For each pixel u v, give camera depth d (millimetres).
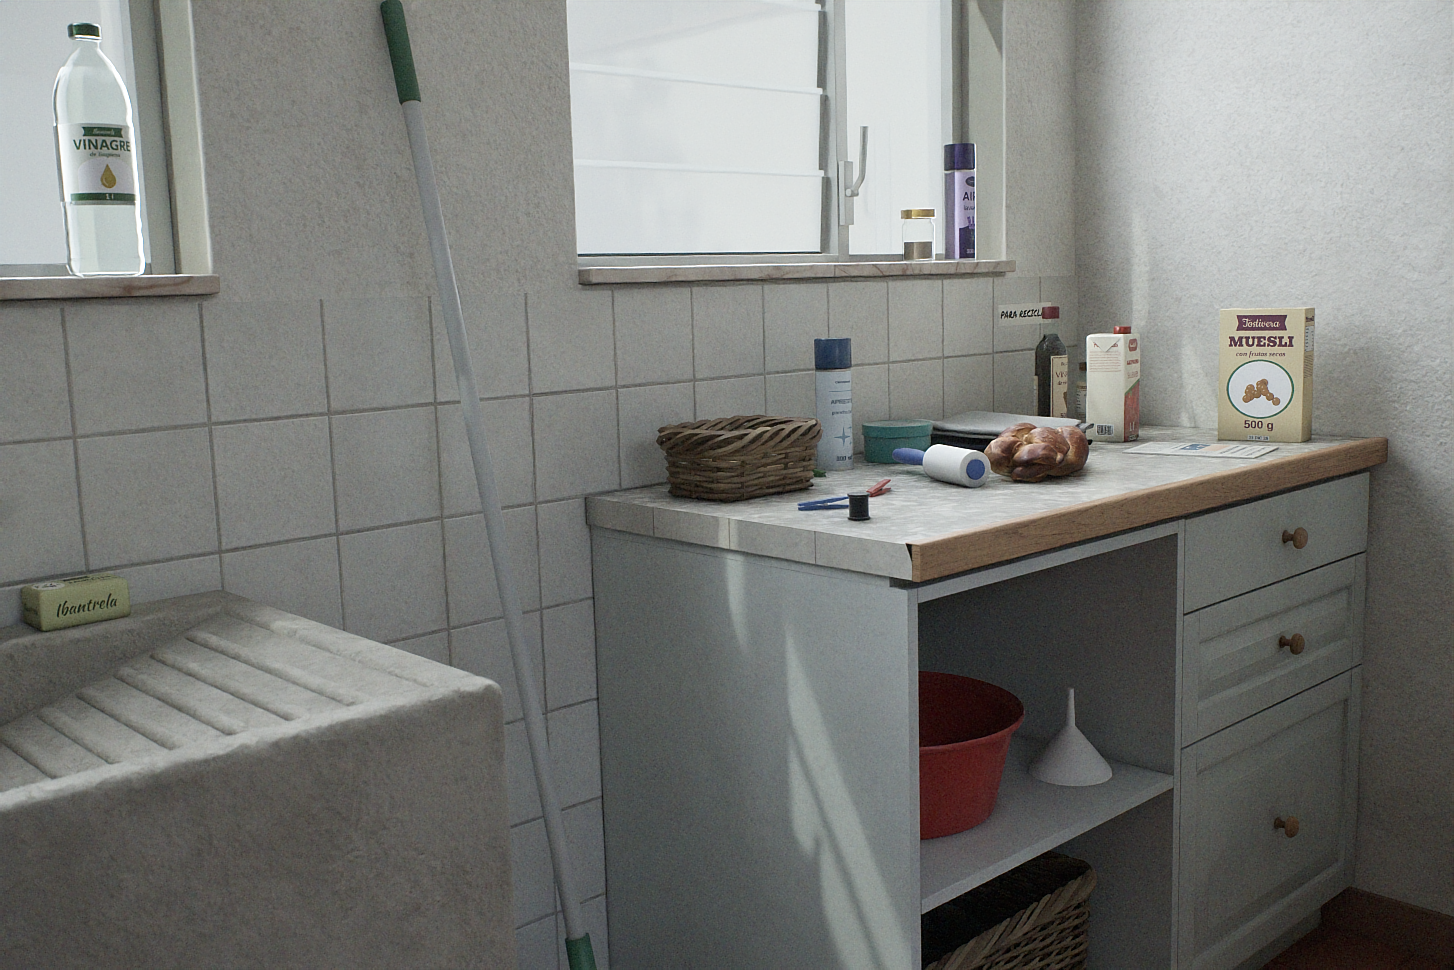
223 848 1051
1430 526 2349
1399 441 2370
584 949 1657
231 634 1479
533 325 1914
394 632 1808
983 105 2632
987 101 2625
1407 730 2417
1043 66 2666
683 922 1955
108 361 1537
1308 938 2514
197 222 1626
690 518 1830
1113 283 2733
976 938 1879
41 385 1492
